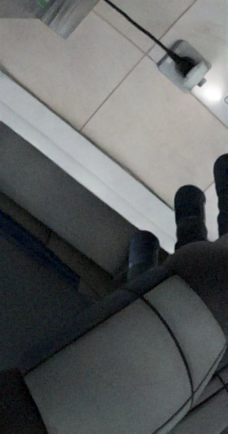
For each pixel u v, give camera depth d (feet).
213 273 0.262
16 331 5.678
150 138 2.658
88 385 0.218
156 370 0.227
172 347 0.235
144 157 2.712
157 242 0.594
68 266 9.051
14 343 5.471
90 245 10.136
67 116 2.609
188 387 0.235
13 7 1.521
